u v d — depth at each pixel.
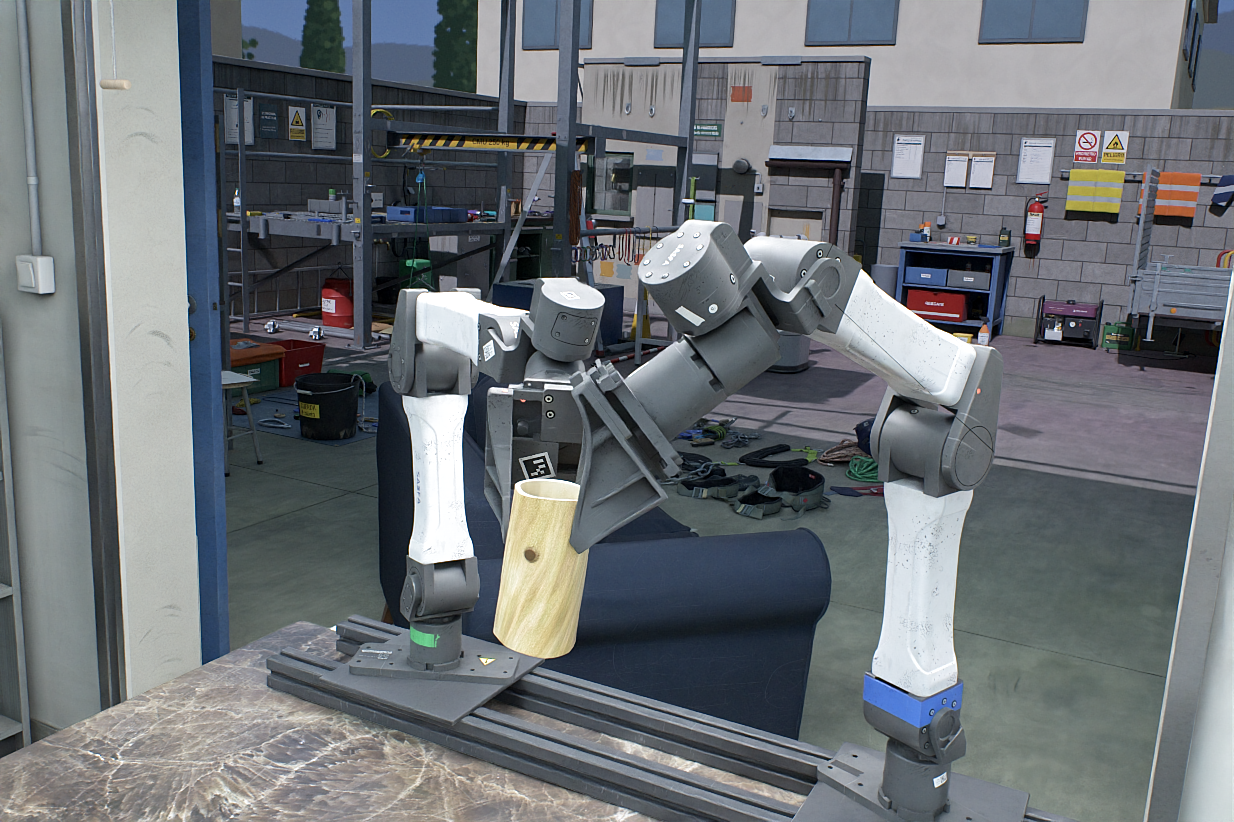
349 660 1.453
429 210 9.052
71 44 2.092
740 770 1.214
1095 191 10.474
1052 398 7.794
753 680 2.426
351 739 1.254
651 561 2.254
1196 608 1.306
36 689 2.574
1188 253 10.279
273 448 5.441
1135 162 10.368
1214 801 1.371
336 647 1.476
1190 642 1.315
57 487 2.409
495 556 2.177
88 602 2.422
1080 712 3.054
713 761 1.229
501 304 8.947
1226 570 1.323
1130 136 10.353
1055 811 2.556
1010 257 10.980
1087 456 6.091
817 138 10.370
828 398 7.402
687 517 4.647
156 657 2.466
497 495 0.924
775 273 0.804
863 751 1.190
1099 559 4.358
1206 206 10.147
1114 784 2.686
